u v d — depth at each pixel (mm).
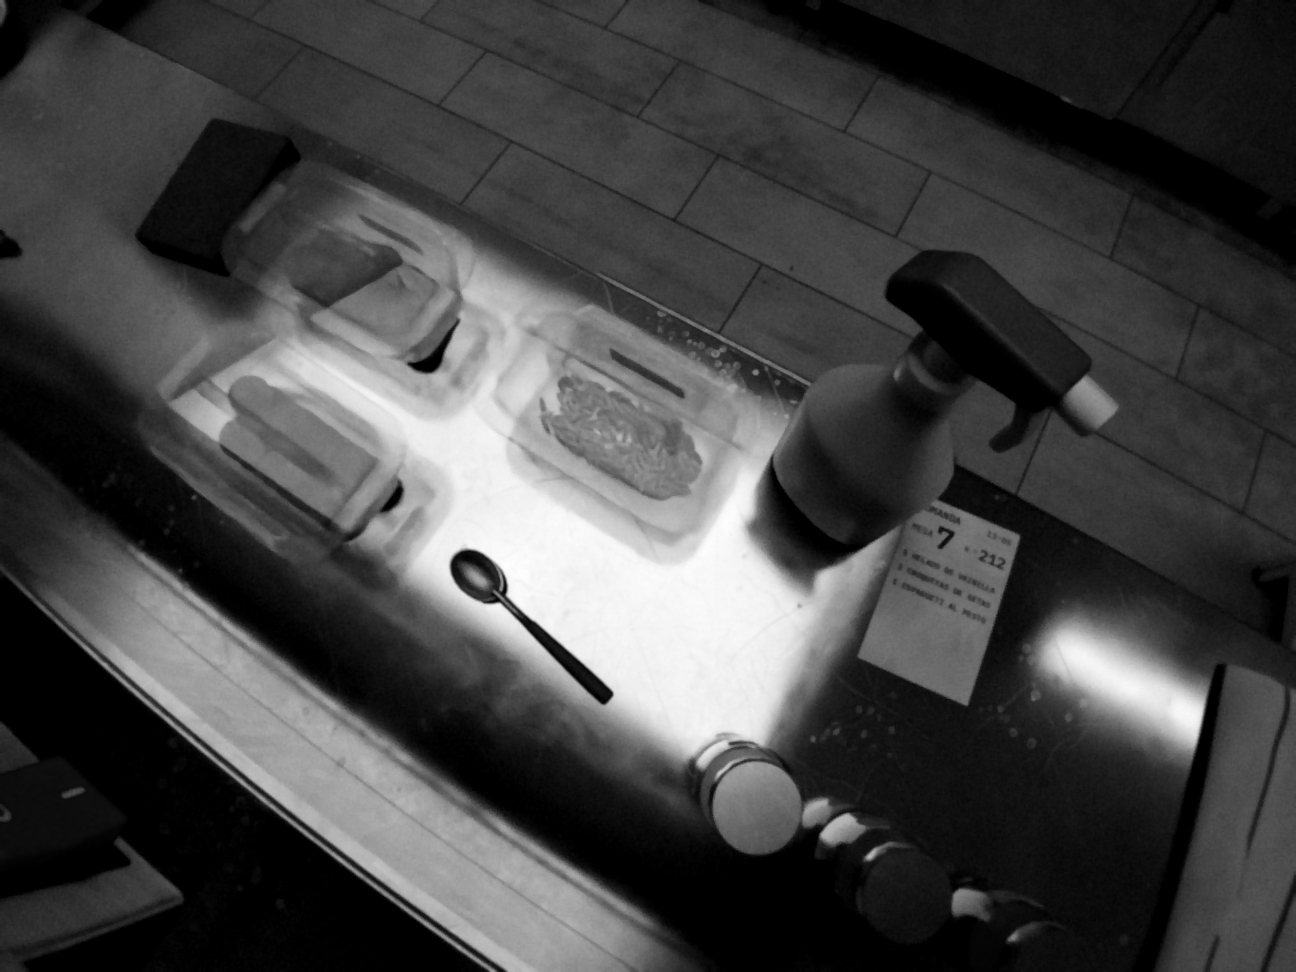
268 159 625
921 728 467
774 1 1822
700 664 486
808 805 453
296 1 1932
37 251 621
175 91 680
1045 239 1597
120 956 130
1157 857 430
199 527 528
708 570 507
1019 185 1649
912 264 300
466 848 450
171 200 614
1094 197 1634
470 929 346
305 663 493
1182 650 475
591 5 1881
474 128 1750
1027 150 1683
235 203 609
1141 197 1633
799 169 1679
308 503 498
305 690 487
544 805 458
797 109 1740
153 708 367
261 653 496
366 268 557
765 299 1565
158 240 600
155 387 569
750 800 372
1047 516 512
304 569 516
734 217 1639
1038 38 1437
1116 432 1436
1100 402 261
